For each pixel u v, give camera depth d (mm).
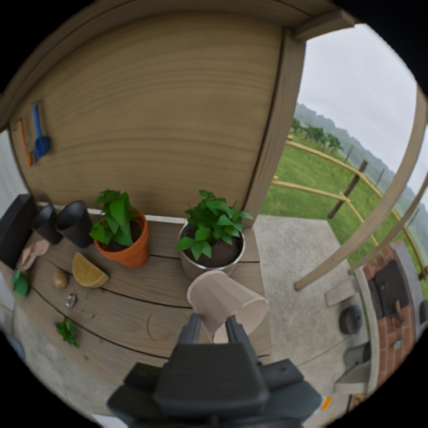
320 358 502
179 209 422
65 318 130
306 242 1513
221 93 208
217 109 232
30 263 170
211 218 251
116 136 255
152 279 296
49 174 288
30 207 242
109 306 220
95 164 299
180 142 282
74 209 306
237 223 227
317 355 538
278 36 96
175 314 245
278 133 246
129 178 341
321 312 865
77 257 257
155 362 154
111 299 234
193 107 228
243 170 330
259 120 243
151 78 175
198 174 340
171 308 254
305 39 70
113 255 213
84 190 360
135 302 246
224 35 112
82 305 193
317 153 1121
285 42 99
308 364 494
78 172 308
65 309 161
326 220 1881
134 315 223
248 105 223
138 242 241
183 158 309
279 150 273
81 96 156
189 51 140
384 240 702
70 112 173
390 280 313
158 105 220
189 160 313
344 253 624
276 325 835
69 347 90
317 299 975
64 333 101
